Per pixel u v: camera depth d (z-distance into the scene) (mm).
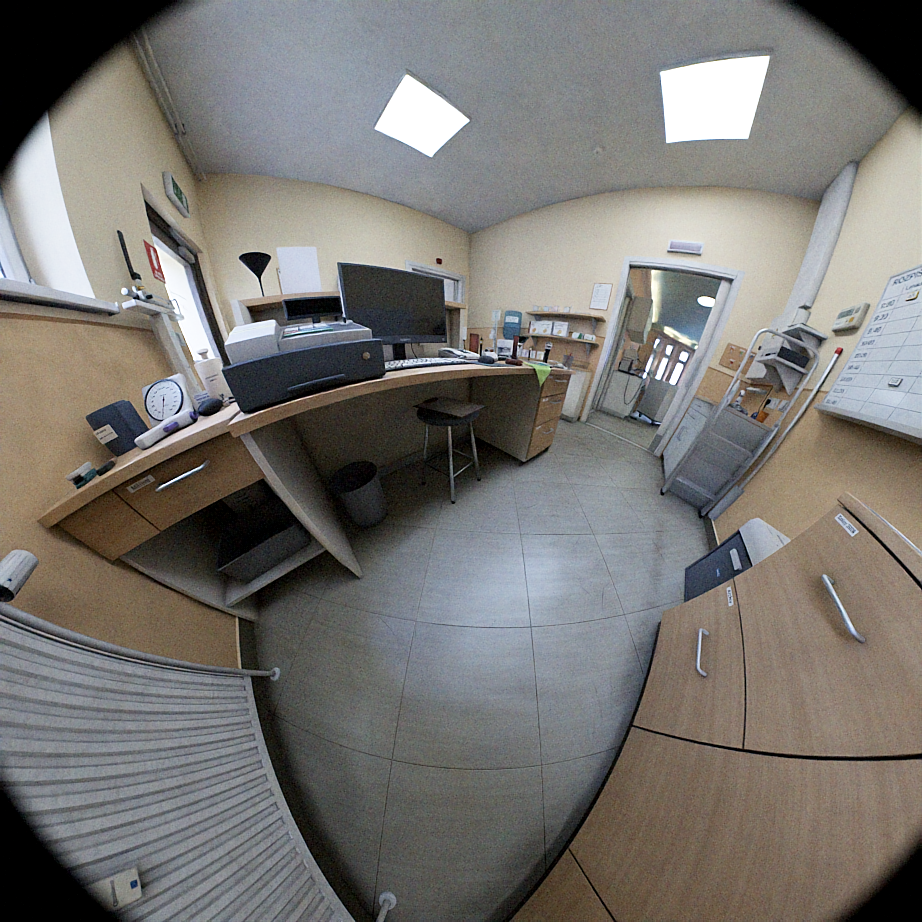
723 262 554
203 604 256
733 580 301
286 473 379
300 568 648
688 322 2998
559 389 1167
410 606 624
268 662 337
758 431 645
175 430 182
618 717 322
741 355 821
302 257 346
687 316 2728
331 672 388
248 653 310
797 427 379
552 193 940
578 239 1232
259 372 202
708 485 1030
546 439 1437
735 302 660
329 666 401
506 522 995
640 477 1450
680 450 1221
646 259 968
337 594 604
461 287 2439
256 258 234
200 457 200
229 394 344
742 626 202
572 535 942
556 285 1715
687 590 620
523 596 689
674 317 3128
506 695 413
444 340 829
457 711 370
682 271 857
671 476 1199
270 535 554
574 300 1692
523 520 1012
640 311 1913
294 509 372
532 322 2086
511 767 247
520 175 771
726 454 795
